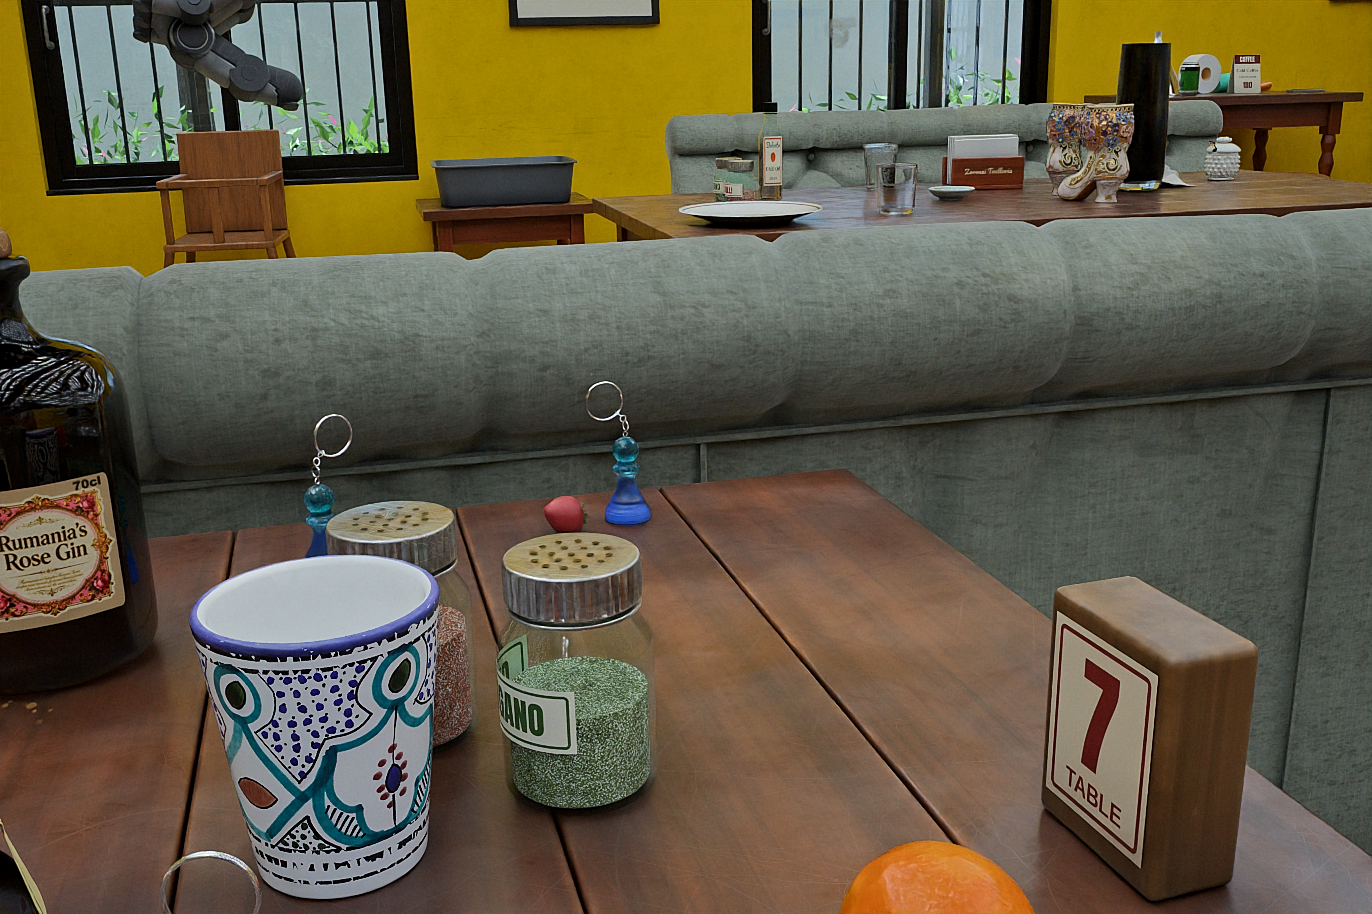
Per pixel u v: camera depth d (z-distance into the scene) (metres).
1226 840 0.450
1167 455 1.183
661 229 2.382
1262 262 1.088
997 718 0.580
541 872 0.476
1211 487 1.208
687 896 0.460
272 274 0.930
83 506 0.607
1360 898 0.450
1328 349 1.135
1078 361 1.074
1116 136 2.609
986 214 2.503
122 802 0.528
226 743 0.453
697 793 0.526
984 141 2.970
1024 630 0.669
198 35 0.865
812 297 0.997
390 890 0.467
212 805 0.525
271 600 0.491
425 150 4.530
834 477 0.925
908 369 1.028
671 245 1.006
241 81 0.879
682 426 1.050
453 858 0.486
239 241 4.041
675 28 4.621
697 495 0.893
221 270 0.928
